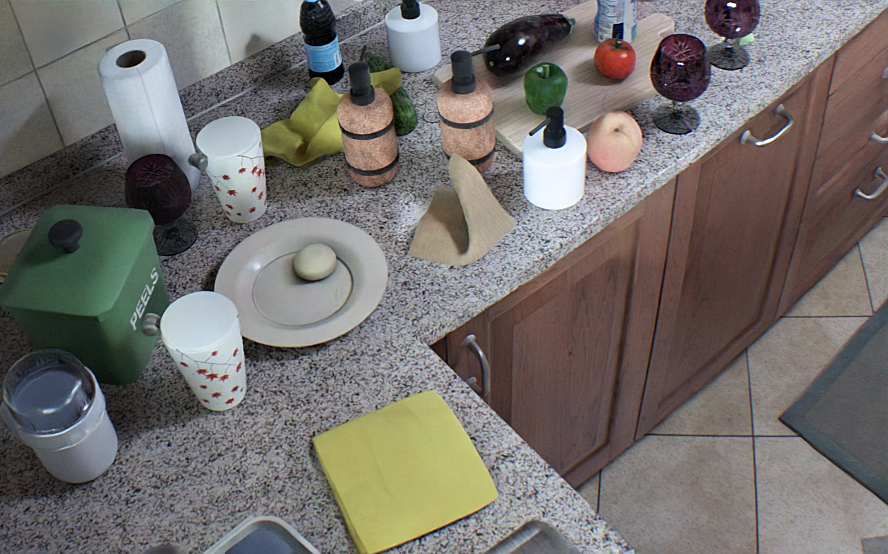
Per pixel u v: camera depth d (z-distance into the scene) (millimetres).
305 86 1604
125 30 1490
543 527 901
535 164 1227
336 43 1553
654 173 1261
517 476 962
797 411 1783
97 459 1054
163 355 1216
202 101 1598
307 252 1257
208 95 1598
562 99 1355
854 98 1591
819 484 1638
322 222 1316
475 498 943
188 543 991
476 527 927
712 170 1404
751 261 1649
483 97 1269
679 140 1298
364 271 1232
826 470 1656
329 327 1170
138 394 1174
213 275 1310
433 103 1494
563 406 1509
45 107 1483
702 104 1343
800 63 1356
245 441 1085
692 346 1682
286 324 1207
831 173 1684
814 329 1932
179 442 1103
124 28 1488
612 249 1350
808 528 1573
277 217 1373
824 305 1973
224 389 1093
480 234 1221
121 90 1328
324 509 989
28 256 1173
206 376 1070
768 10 1478
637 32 1487
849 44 1482
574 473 1676
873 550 1482
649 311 1505
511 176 1327
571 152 1218
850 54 1501
